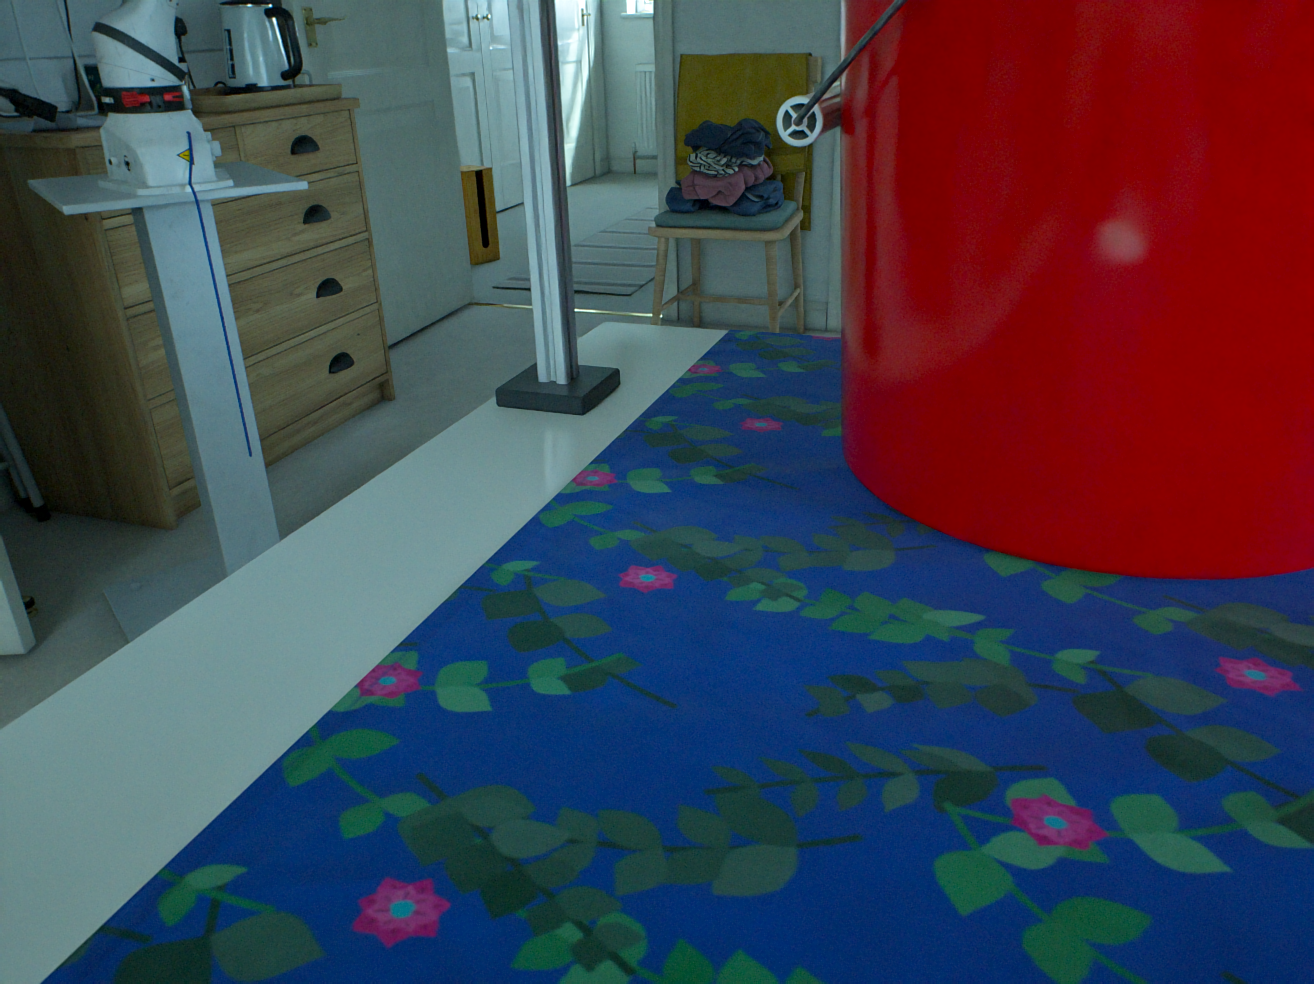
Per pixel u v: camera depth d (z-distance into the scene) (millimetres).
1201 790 313
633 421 608
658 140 3467
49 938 276
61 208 1452
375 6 3204
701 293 3640
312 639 404
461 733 347
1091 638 388
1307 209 353
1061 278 385
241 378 1772
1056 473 416
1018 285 395
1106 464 406
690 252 3594
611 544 467
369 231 2802
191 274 1673
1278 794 311
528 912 277
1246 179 350
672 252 3598
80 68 2321
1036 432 414
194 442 1784
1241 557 415
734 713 352
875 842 296
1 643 1798
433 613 417
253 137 2360
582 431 598
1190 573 418
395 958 265
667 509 499
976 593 420
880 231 444
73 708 368
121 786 329
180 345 1698
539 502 512
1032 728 341
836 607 413
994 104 376
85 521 2315
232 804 319
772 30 3221
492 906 279
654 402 637
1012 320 402
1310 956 259
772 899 278
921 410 449
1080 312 386
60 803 323
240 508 1842
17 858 302
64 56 2416
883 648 385
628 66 6904
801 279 3391
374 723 353
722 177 2997
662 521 487
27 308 2139
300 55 2549
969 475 441
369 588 439
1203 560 415
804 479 526
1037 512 427
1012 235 389
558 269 610
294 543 479
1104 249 373
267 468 2563
